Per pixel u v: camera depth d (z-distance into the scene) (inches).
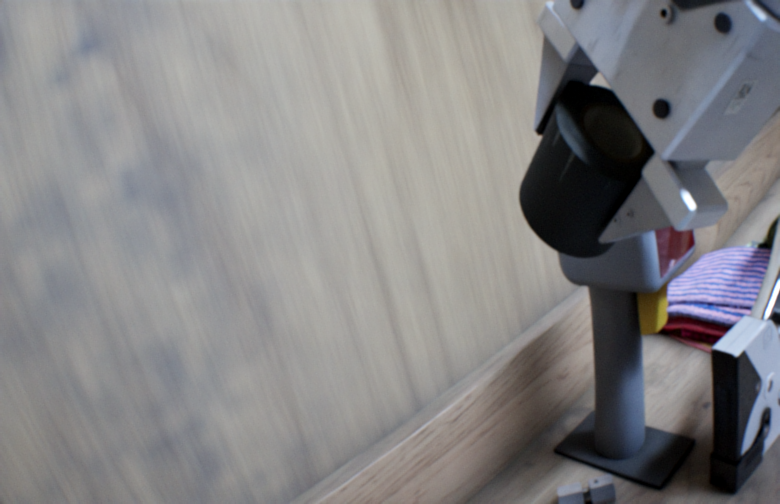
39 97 11.05
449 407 17.16
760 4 5.90
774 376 14.13
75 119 11.59
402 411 17.23
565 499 15.87
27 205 11.12
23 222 11.10
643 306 14.81
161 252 12.99
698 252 25.64
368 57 15.73
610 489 15.61
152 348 12.99
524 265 19.72
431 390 17.80
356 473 15.53
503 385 18.38
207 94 13.31
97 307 12.20
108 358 12.40
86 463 12.13
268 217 14.46
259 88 14.05
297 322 15.11
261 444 14.73
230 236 13.94
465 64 17.69
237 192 13.95
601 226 9.50
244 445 14.46
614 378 16.12
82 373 12.05
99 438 12.32
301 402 15.32
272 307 14.69
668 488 15.32
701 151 7.48
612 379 16.18
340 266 15.72
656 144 7.28
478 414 17.85
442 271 17.70
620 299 15.08
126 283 12.56
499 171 18.77
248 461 14.54
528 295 19.95
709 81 6.43
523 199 10.43
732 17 5.97
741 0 5.80
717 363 13.45
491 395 18.11
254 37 13.84
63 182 11.56
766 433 14.20
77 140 11.66
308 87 14.80
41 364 11.48
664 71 6.99
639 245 13.11
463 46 17.60
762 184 30.71
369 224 16.14
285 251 14.79
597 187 8.86
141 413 12.90
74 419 11.96
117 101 12.10
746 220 29.06
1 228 10.81
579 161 8.78
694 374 19.54
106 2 11.67
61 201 11.57
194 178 13.32
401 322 16.98
